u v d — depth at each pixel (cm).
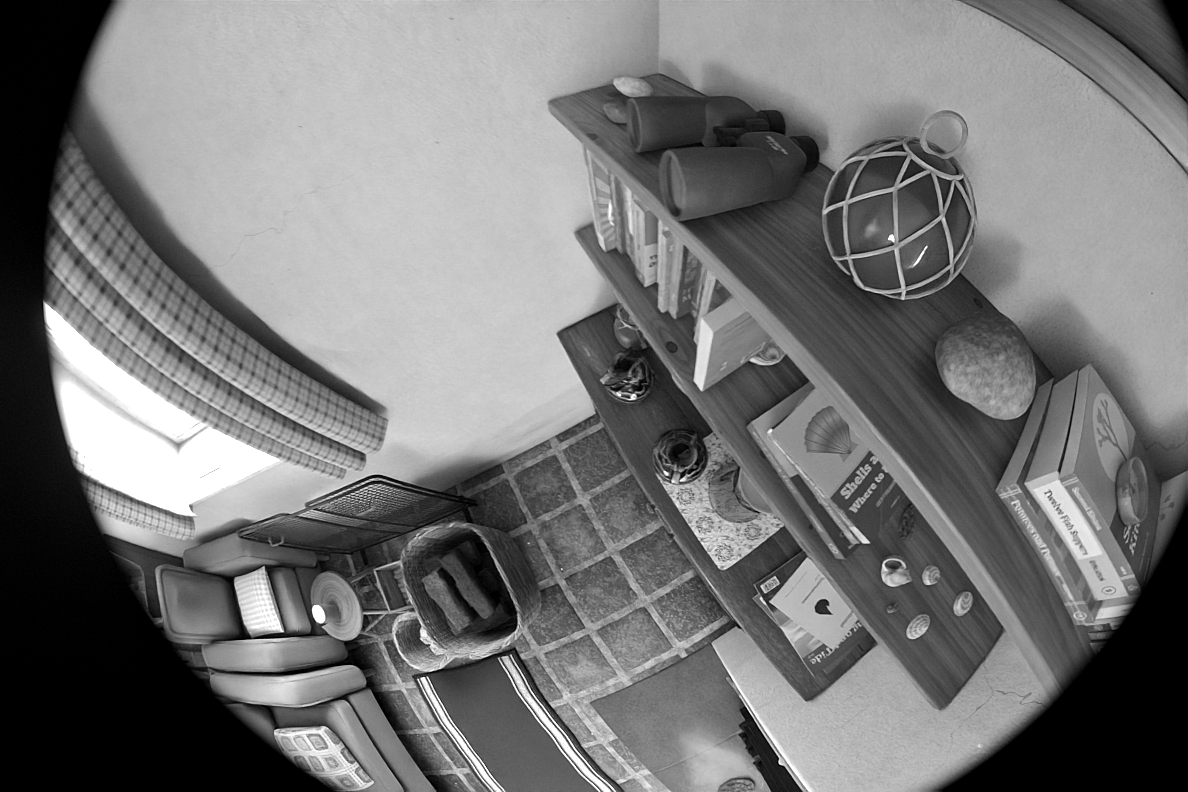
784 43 34.0
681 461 61.7
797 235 30.1
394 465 96.9
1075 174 13.1
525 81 47.0
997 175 20.2
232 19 16.0
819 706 31.0
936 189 16.5
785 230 30.5
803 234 30.1
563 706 72.6
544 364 104.4
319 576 74.7
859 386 20.9
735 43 40.2
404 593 97.1
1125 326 10.6
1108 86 7.1
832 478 35.3
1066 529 8.3
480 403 99.9
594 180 55.9
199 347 25.7
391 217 48.8
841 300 25.4
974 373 15.5
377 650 74.9
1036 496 11.2
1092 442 8.9
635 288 63.1
